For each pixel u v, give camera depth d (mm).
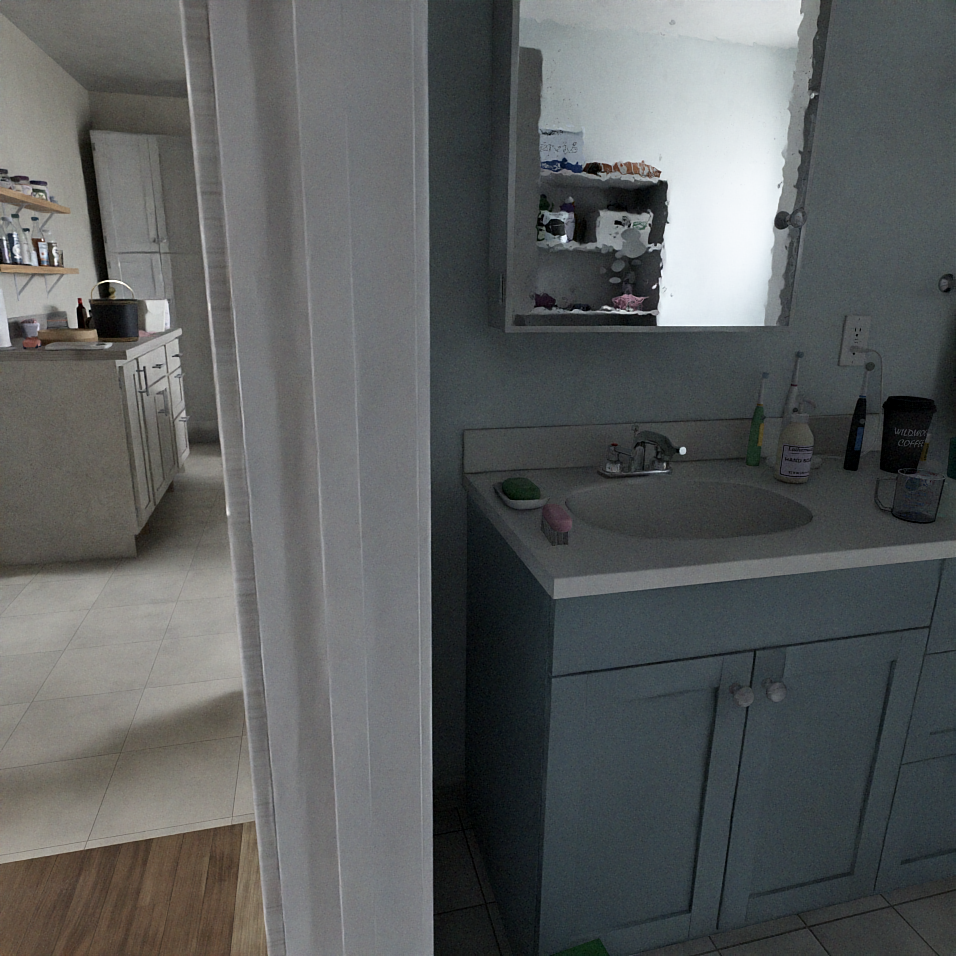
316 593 509
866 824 1240
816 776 1185
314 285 440
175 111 4919
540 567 959
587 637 978
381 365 476
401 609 530
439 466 1402
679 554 995
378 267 458
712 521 1393
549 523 1030
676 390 1490
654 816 1115
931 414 1401
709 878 1175
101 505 2980
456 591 1488
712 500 1388
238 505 483
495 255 1266
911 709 1187
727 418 1541
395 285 464
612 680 1010
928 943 1311
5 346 2788
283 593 503
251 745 535
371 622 527
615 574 928
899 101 1438
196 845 1513
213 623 2489
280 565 497
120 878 1428
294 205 435
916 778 1240
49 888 1402
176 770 1743
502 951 1283
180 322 4895
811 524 1131
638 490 1364
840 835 1242
